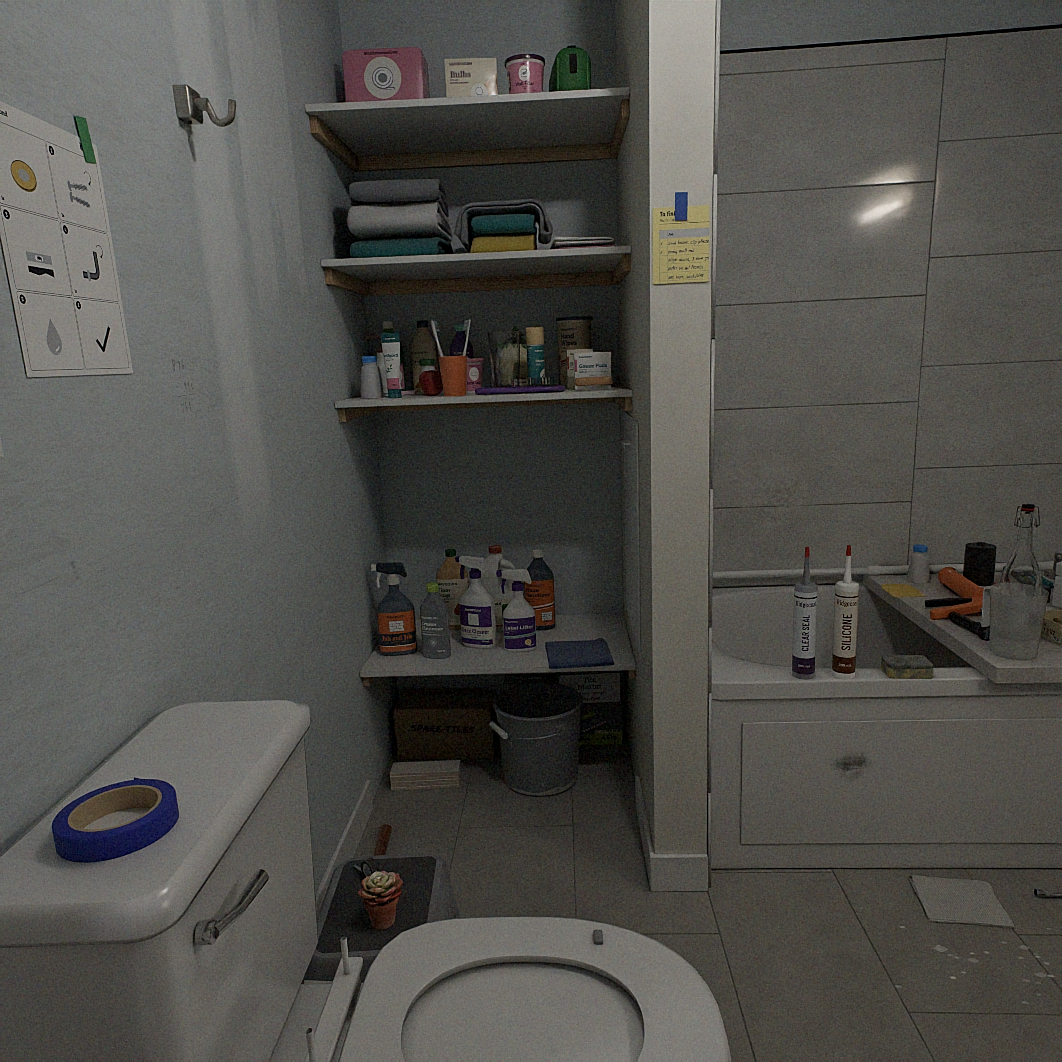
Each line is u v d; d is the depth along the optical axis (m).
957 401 2.401
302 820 1.086
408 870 1.623
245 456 1.456
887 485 2.462
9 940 0.703
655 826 1.841
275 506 1.598
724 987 1.586
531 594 2.431
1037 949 1.662
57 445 0.921
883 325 2.361
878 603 2.496
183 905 0.730
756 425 2.435
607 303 2.380
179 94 1.237
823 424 2.428
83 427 0.971
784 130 2.256
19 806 0.843
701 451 1.650
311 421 1.846
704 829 1.839
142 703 1.083
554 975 1.057
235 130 1.471
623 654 2.236
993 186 2.271
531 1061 0.933
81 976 0.720
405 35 2.243
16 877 0.748
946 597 2.244
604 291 2.373
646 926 1.757
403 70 2.095
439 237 2.062
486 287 2.364
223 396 1.371
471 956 1.069
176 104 1.241
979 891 1.827
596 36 2.228
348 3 2.231
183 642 1.201
